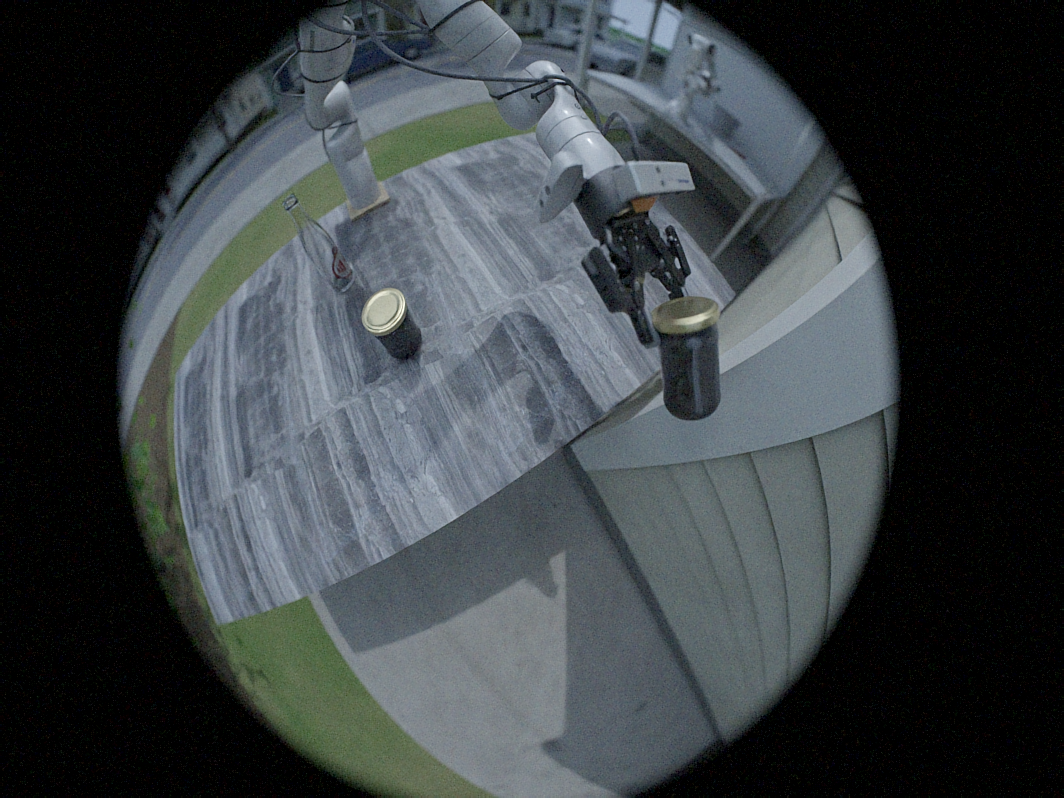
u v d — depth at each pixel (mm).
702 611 487
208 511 304
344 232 525
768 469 221
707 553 417
